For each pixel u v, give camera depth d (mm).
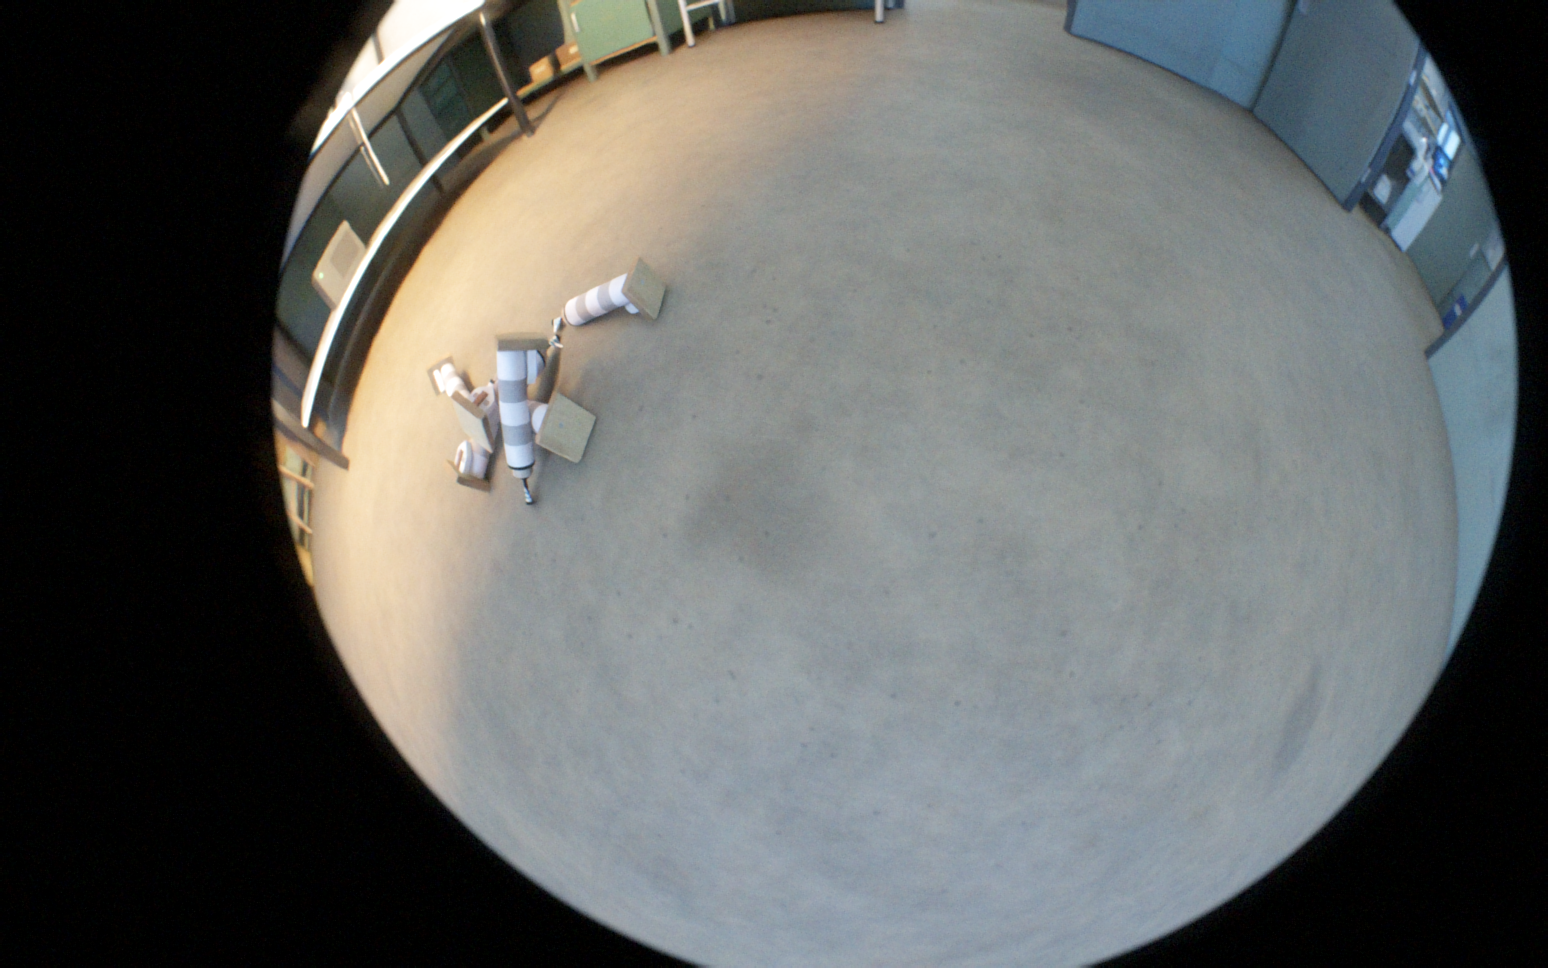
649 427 315
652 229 453
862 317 376
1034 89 733
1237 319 396
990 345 363
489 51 420
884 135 562
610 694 189
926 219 450
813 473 302
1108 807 140
